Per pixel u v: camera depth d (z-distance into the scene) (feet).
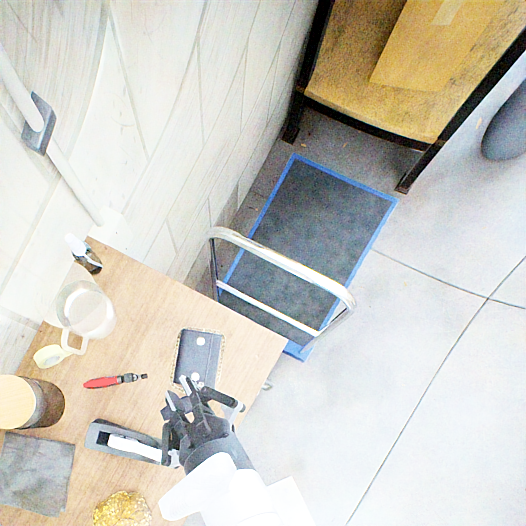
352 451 5.284
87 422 2.358
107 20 1.873
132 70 2.077
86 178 2.080
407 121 4.555
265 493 1.148
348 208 4.715
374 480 5.255
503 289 5.045
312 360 5.329
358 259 4.710
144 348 2.308
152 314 2.299
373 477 5.260
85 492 2.366
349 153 5.235
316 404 5.332
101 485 2.353
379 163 5.194
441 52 4.319
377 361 5.227
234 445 1.249
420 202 5.140
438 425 5.145
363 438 5.264
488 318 5.062
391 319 5.197
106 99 1.970
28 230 1.887
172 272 4.205
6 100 1.535
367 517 5.273
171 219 3.427
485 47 4.503
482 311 5.068
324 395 5.317
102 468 2.351
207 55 2.719
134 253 3.109
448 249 5.105
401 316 5.181
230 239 2.680
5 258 1.843
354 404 5.272
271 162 5.355
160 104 2.403
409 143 4.653
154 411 2.306
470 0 4.114
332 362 5.298
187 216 3.747
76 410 2.365
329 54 4.650
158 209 3.090
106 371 2.338
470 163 5.089
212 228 2.761
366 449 5.262
